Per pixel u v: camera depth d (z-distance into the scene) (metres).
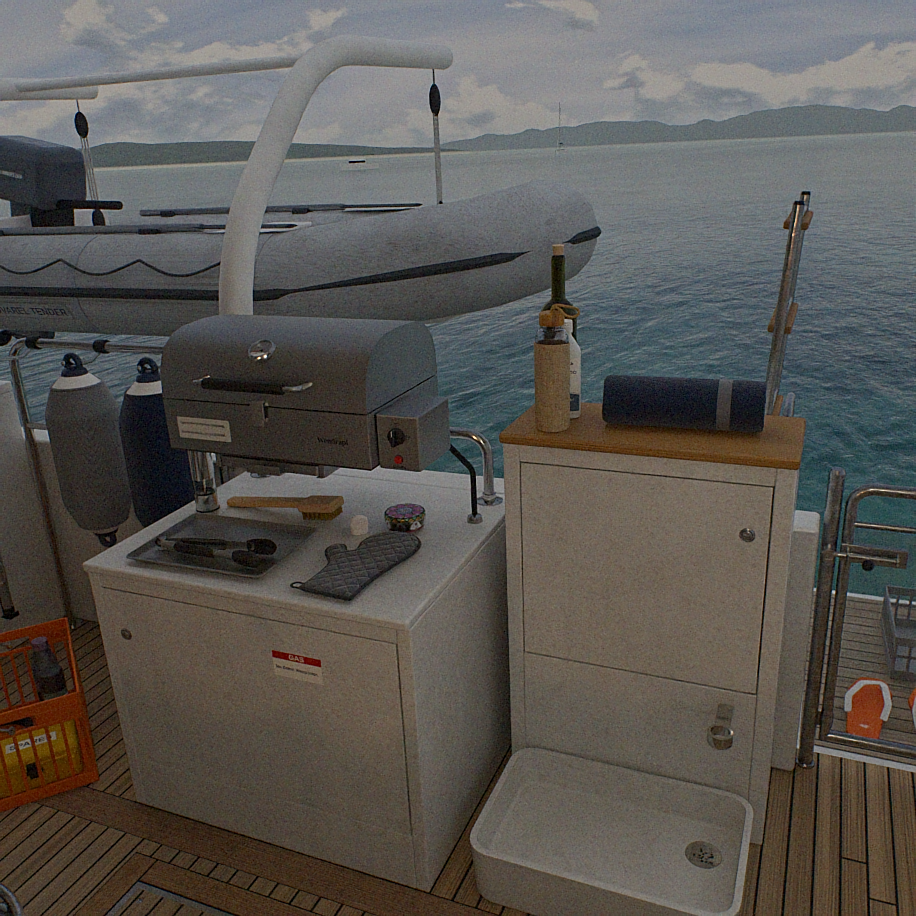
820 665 1.913
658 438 1.624
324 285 3.043
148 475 2.149
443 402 1.700
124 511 2.358
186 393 1.755
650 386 1.655
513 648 1.868
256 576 1.651
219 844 1.858
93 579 1.795
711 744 1.619
